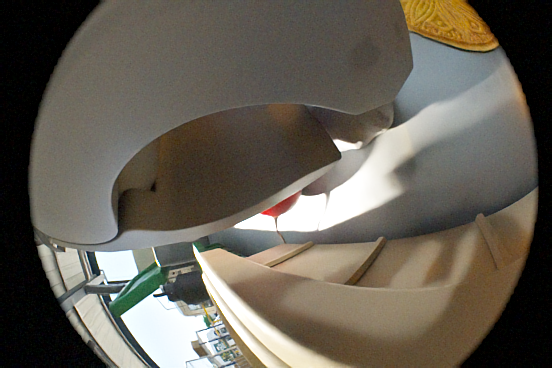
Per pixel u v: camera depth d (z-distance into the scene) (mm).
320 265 77
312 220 141
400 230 80
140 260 844
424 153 65
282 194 55
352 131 67
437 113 54
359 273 52
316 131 69
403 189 78
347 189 110
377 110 57
